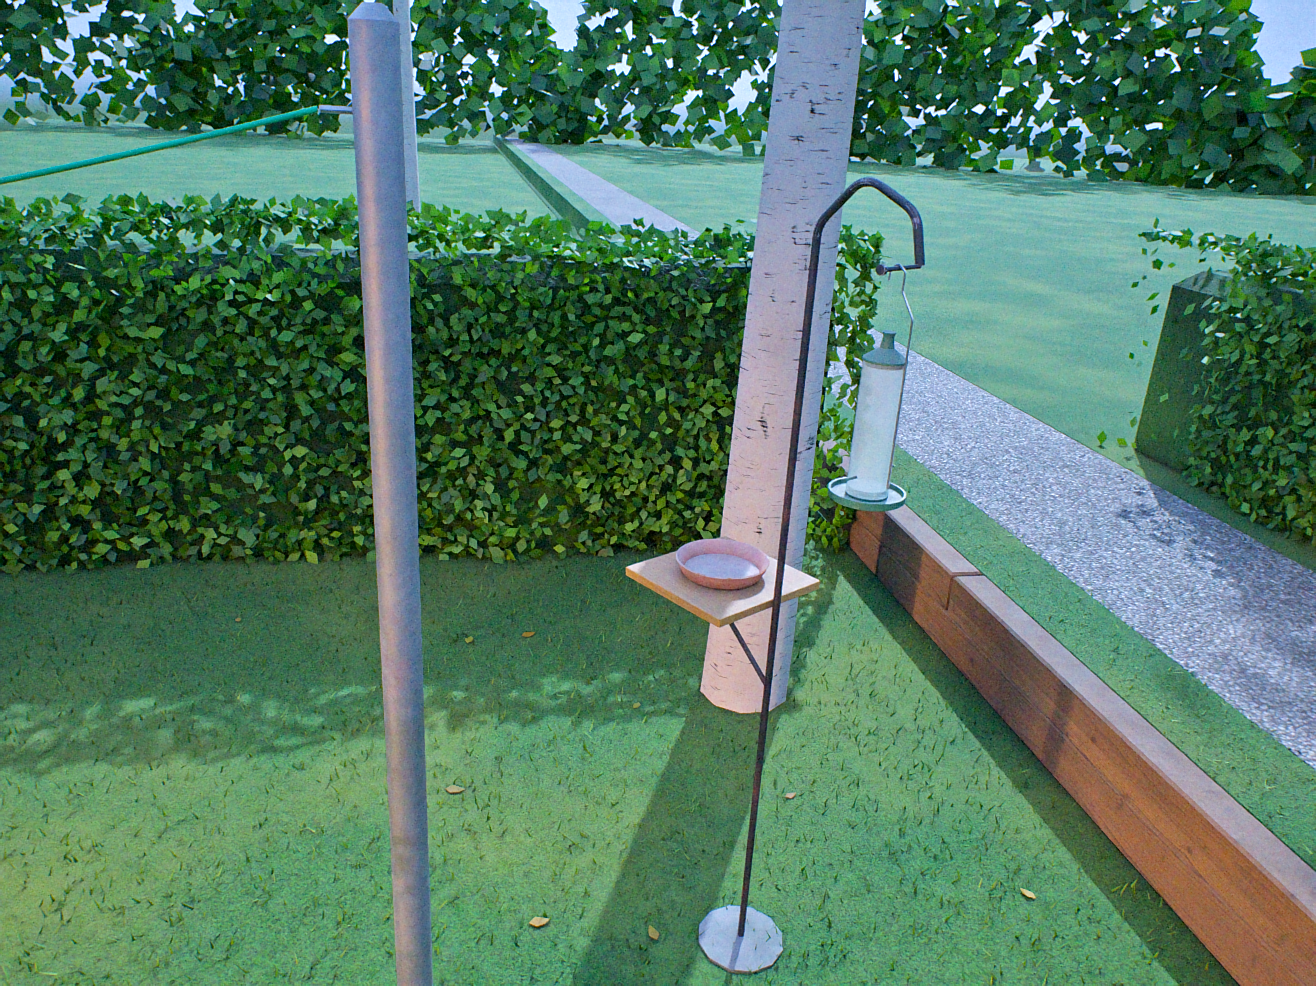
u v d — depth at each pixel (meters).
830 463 4.486
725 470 4.350
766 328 2.802
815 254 1.775
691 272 3.968
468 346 3.895
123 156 0.952
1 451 3.692
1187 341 4.729
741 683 3.201
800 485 2.985
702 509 4.311
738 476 3.000
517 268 3.810
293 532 4.024
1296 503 4.035
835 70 2.542
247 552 4.022
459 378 3.990
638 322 3.992
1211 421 4.491
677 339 4.096
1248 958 2.279
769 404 2.869
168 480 3.927
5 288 3.523
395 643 1.167
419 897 1.308
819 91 2.554
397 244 1.010
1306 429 4.084
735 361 4.134
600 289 3.912
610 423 4.074
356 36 0.937
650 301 4.017
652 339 4.033
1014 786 2.944
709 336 4.116
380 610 1.162
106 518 3.938
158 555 4.000
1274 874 2.217
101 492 3.897
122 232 3.450
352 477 4.058
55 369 3.704
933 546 3.810
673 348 4.101
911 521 4.034
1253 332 4.209
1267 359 4.271
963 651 3.519
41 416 3.711
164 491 3.897
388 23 0.938
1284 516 4.200
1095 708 2.810
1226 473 4.507
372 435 1.083
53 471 3.796
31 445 3.787
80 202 3.490
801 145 2.607
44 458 3.813
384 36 0.938
